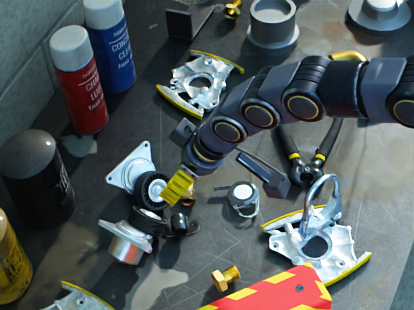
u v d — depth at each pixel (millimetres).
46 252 1114
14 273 1030
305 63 724
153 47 1322
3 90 1114
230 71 1287
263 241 1140
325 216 1125
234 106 764
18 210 1104
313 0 1397
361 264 1124
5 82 1105
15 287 1051
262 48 1306
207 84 1282
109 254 1118
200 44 1328
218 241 1136
